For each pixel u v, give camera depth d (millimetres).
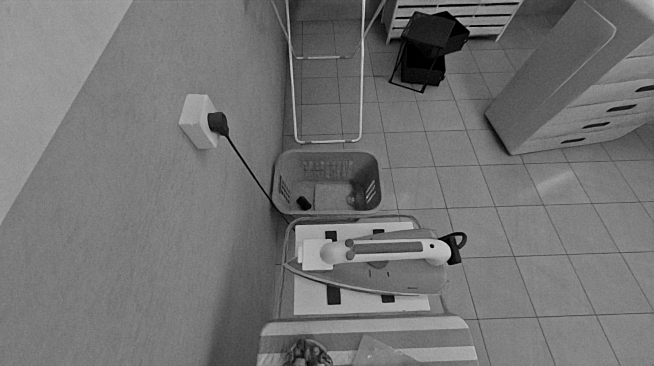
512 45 2161
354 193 1502
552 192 1509
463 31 1762
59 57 251
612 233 1390
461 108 1829
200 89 548
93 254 281
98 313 285
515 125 1515
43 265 231
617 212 1446
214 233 596
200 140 501
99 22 299
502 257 1335
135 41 357
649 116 1446
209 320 556
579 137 1545
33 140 226
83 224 271
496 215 1444
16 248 211
